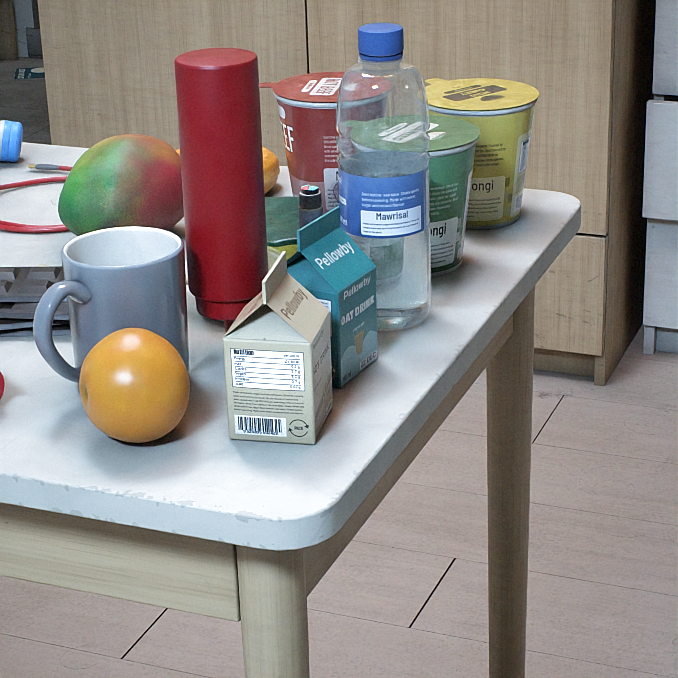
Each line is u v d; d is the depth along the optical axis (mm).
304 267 1132
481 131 1380
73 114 3011
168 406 1049
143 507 1016
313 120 1418
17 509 1116
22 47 5121
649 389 2831
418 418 1126
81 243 1151
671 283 2875
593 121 2662
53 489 1037
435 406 1158
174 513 1009
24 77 4891
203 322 1258
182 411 1064
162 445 1075
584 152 2686
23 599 2287
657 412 2751
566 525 2425
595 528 2415
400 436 1096
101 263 1167
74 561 1114
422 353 1194
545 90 2672
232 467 1045
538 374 2899
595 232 2730
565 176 2713
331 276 1123
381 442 1070
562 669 2100
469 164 1306
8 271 1280
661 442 2653
